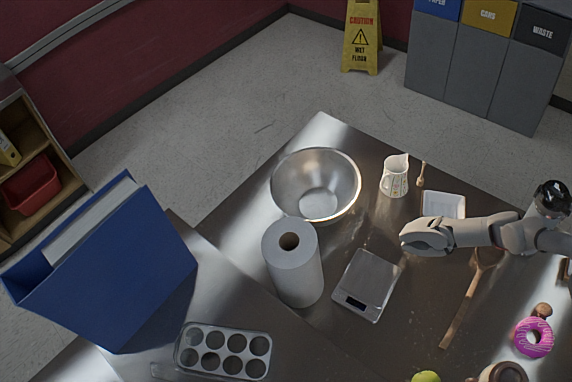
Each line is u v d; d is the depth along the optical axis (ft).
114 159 8.505
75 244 2.002
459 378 2.619
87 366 2.786
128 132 9.100
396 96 9.383
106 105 8.859
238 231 3.679
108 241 2.119
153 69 9.517
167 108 9.628
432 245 2.929
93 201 2.201
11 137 6.859
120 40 8.503
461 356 2.746
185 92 10.036
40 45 6.906
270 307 2.690
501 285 3.127
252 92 9.859
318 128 4.590
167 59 9.727
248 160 8.231
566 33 6.345
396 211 3.720
